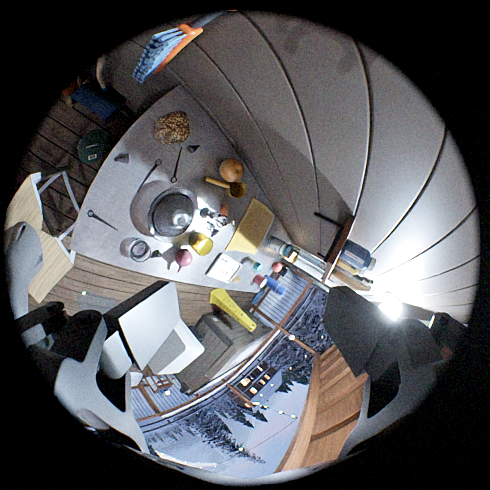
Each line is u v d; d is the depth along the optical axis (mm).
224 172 501
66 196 543
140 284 1471
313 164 377
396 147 132
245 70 162
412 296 469
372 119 126
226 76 194
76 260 783
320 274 2908
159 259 542
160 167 383
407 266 372
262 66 139
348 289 53
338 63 61
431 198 124
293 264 3454
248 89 221
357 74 60
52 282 264
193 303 2335
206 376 2217
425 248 225
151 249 497
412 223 230
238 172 508
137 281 1413
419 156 94
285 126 297
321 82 123
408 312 649
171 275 622
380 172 219
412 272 360
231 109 319
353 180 315
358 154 230
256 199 784
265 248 1136
